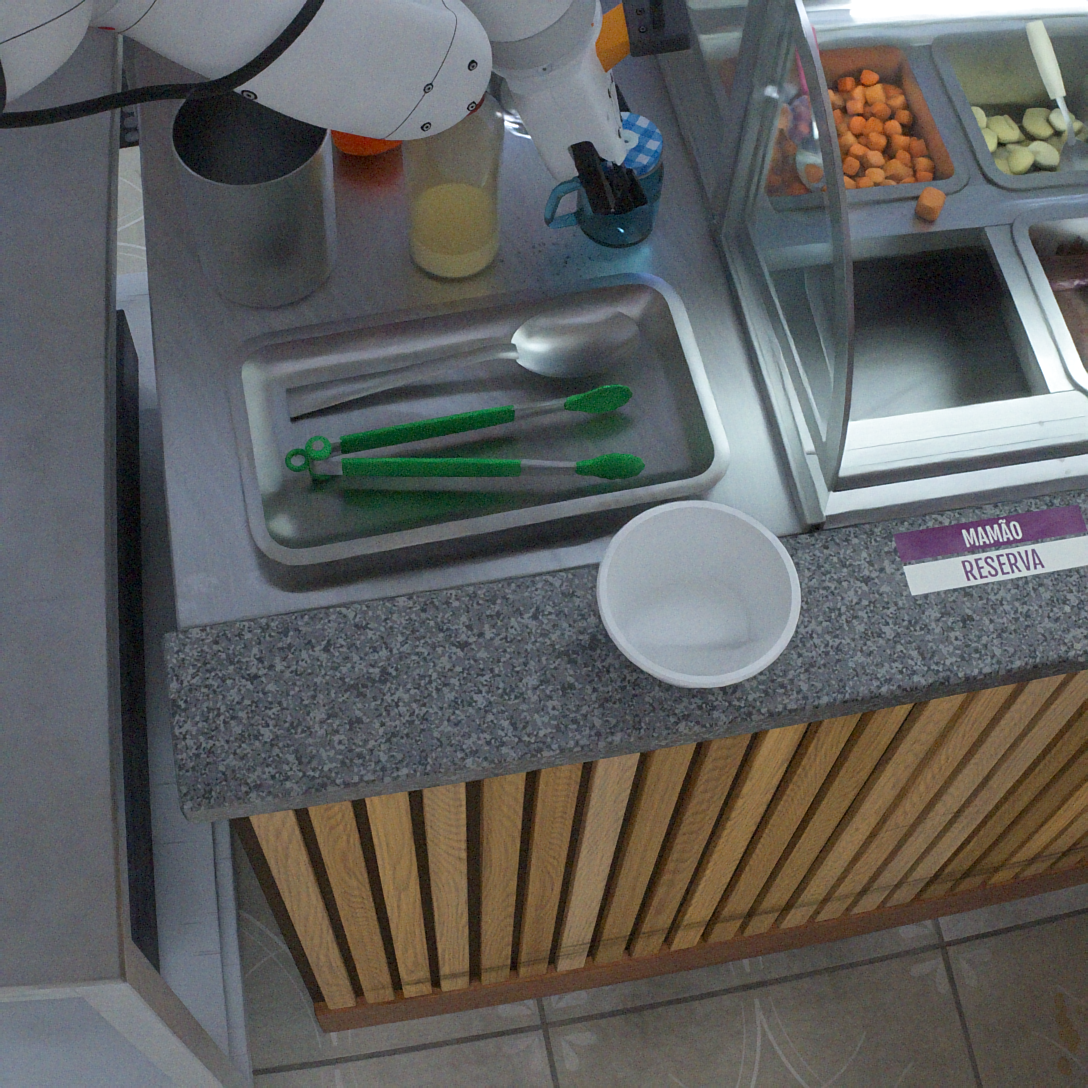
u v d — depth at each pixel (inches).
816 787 50.03
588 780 46.56
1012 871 67.20
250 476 39.40
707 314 43.13
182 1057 46.33
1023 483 41.19
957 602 39.32
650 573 38.73
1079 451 40.67
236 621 38.41
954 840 59.96
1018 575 39.72
